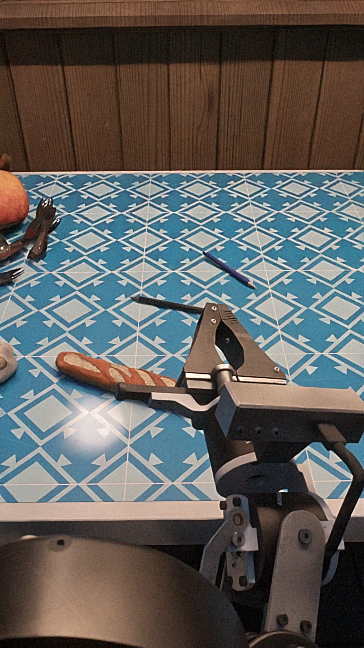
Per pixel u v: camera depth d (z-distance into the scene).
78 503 0.598
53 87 1.244
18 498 0.602
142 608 0.131
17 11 1.107
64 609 0.126
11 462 0.639
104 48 1.198
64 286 0.912
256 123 1.321
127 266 0.958
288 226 1.065
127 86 1.252
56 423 0.684
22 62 1.206
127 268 0.953
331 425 0.316
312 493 0.344
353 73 1.258
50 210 1.078
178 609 0.137
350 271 0.945
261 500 0.322
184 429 0.677
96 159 1.360
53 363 0.768
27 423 0.684
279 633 0.274
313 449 0.653
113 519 0.584
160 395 0.380
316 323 0.836
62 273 0.941
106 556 0.142
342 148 1.374
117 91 1.262
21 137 1.315
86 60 1.212
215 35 1.193
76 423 0.684
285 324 0.834
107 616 0.126
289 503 0.325
